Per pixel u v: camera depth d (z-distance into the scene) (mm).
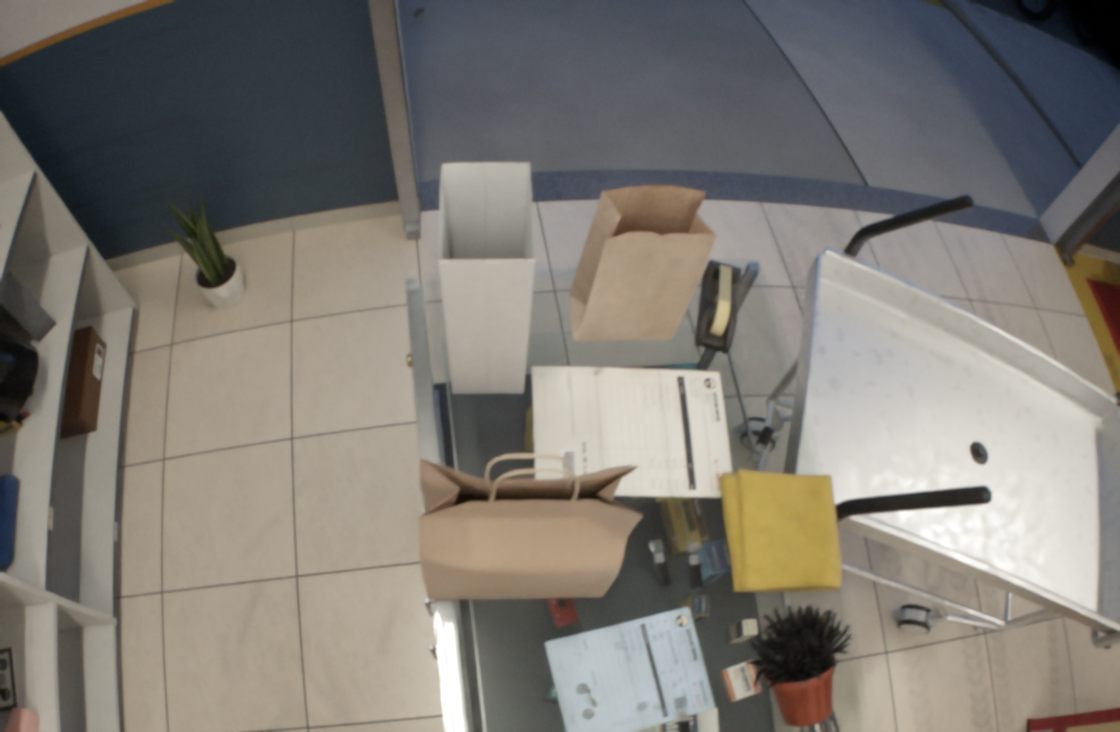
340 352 2139
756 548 1026
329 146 1884
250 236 2230
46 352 1659
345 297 2182
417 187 2130
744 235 2234
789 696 927
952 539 1281
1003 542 1279
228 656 1949
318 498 2040
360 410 2096
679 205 908
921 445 1324
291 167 1945
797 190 2289
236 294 2132
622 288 980
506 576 888
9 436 1609
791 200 2276
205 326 2172
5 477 1521
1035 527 1286
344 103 1718
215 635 1961
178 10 1255
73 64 1313
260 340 2154
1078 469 1316
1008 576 1172
